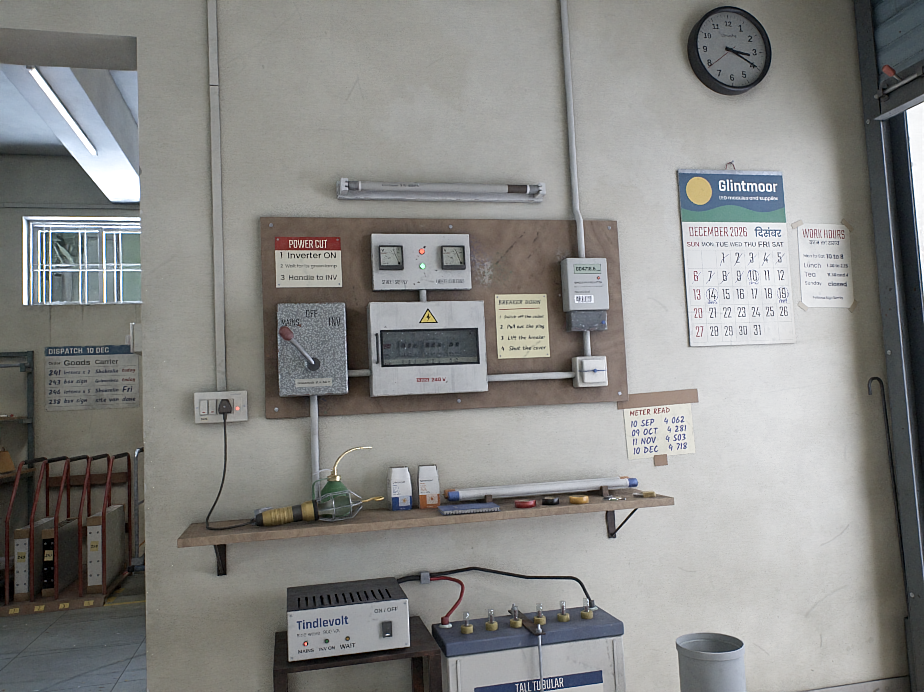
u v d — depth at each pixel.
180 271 2.142
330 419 2.202
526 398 2.325
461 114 2.376
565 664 2.019
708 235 2.532
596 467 2.378
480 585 2.262
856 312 2.649
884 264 2.540
